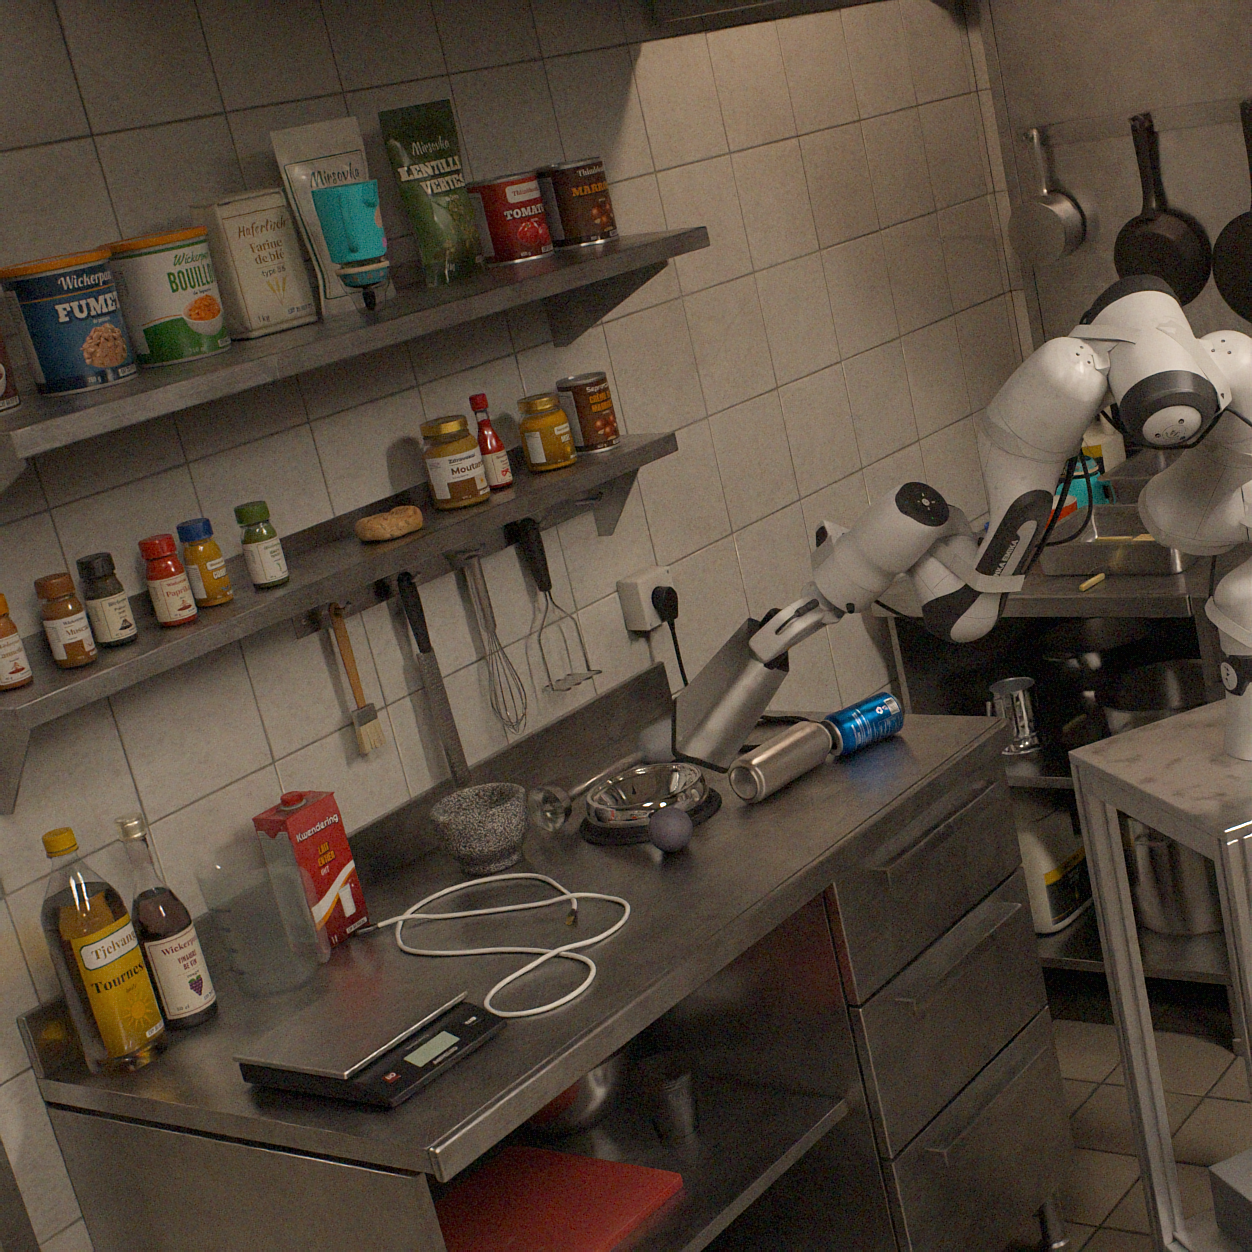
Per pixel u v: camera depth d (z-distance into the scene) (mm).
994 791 3040
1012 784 3951
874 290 3940
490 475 2988
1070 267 4278
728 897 2633
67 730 2505
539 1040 2336
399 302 2715
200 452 2663
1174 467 2664
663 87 3422
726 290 3564
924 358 4087
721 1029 2956
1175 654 4433
